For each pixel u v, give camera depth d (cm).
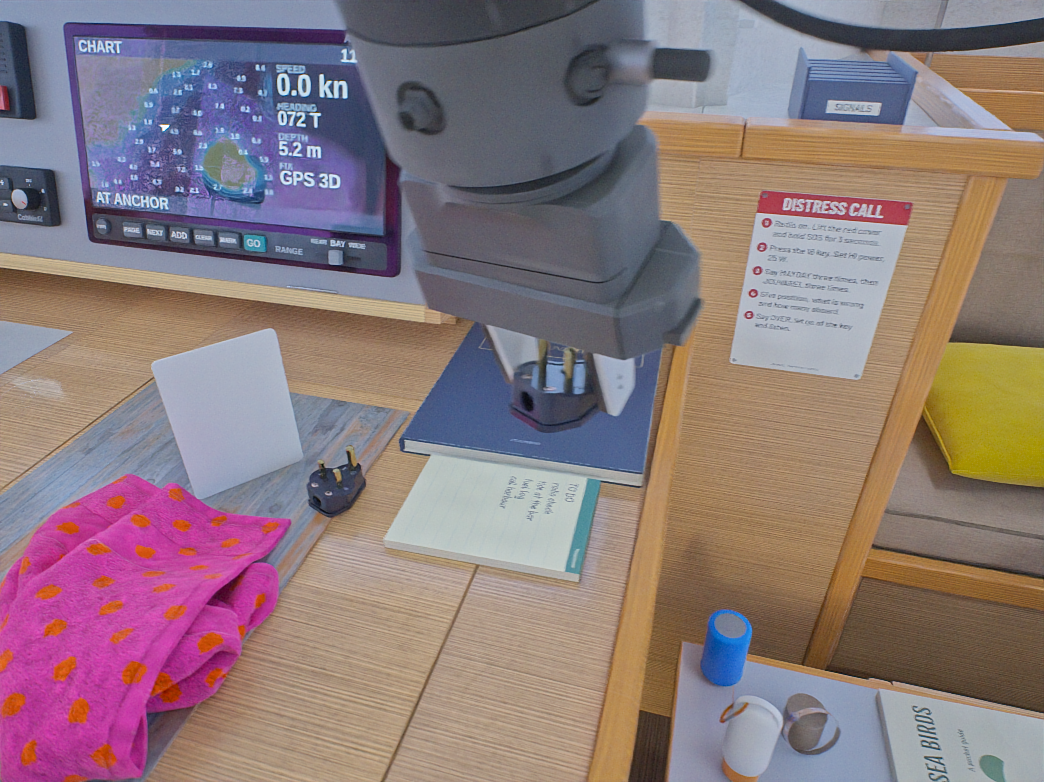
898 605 112.8
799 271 76.1
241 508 55.6
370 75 19.5
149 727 40.1
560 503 55.3
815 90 71.6
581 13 17.4
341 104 67.4
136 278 80.3
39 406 68.4
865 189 70.2
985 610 108.7
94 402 68.9
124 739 35.9
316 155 69.5
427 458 61.5
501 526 53.1
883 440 84.0
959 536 105.1
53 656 38.8
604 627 46.4
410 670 43.7
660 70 18.2
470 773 38.3
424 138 19.8
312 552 52.1
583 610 47.6
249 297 77.1
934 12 134.8
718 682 84.5
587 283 23.8
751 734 71.2
